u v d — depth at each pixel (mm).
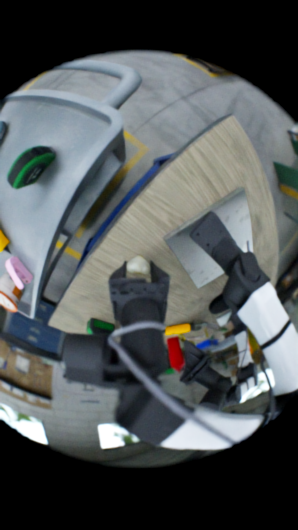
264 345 95
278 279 2154
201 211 230
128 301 197
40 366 1172
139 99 421
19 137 95
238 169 168
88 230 1078
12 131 74
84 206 813
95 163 149
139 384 78
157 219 238
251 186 188
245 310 149
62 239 1101
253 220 242
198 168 177
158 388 66
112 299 219
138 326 136
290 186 560
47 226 237
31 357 1133
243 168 165
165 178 190
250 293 136
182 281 355
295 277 1812
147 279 337
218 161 165
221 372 2383
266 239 283
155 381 80
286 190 657
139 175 835
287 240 1312
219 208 212
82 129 131
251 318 134
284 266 1823
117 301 198
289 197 811
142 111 501
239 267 173
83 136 141
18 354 1028
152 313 169
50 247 222
